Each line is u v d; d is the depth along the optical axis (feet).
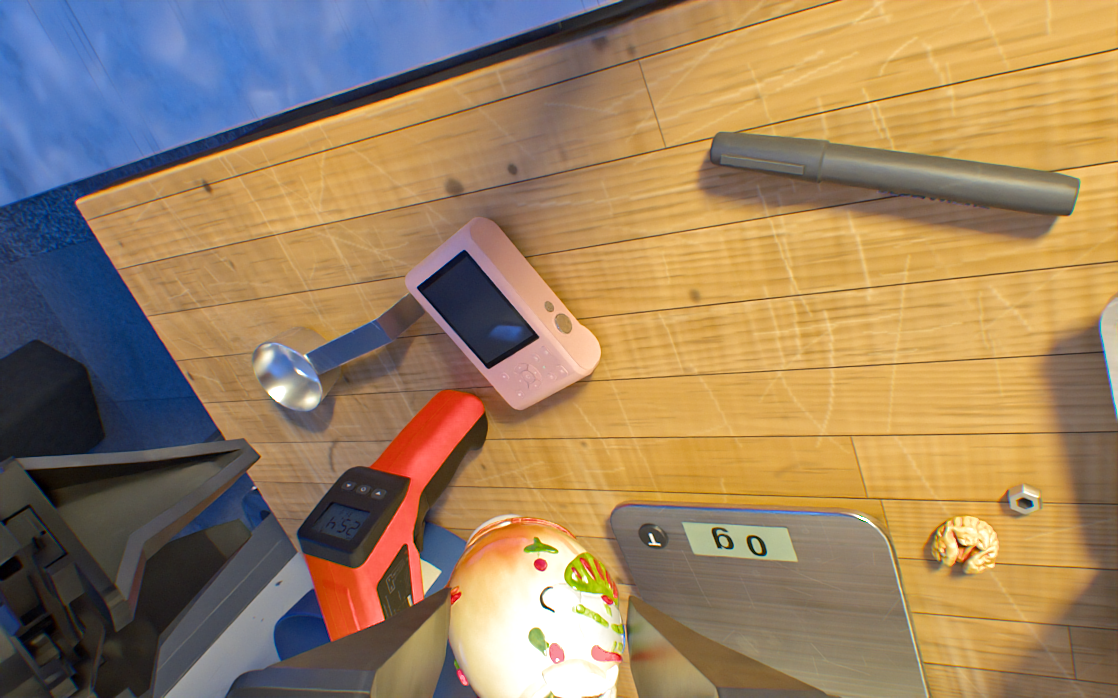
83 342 8.581
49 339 8.879
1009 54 1.017
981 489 1.363
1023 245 1.131
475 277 1.459
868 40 1.079
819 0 1.080
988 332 1.217
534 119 1.356
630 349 1.526
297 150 1.626
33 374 8.607
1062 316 1.158
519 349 1.509
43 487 0.972
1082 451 1.250
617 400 1.608
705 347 1.450
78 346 8.674
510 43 1.811
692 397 1.523
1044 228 1.107
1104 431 1.219
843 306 1.295
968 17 1.016
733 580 1.649
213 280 1.970
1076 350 1.174
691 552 1.659
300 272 1.817
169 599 1.248
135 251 2.047
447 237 1.575
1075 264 1.114
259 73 1.532
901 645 1.544
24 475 0.899
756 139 1.176
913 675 1.573
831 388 1.384
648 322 1.475
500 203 1.477
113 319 8.075
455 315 1.532
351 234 1.685
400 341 1.795
